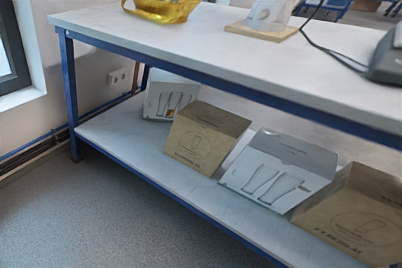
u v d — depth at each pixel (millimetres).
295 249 765
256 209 877
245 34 697
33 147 1259
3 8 898
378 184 658
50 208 1205
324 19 4441
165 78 1138
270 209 867
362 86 463
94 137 1176
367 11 5080
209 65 536
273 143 784
